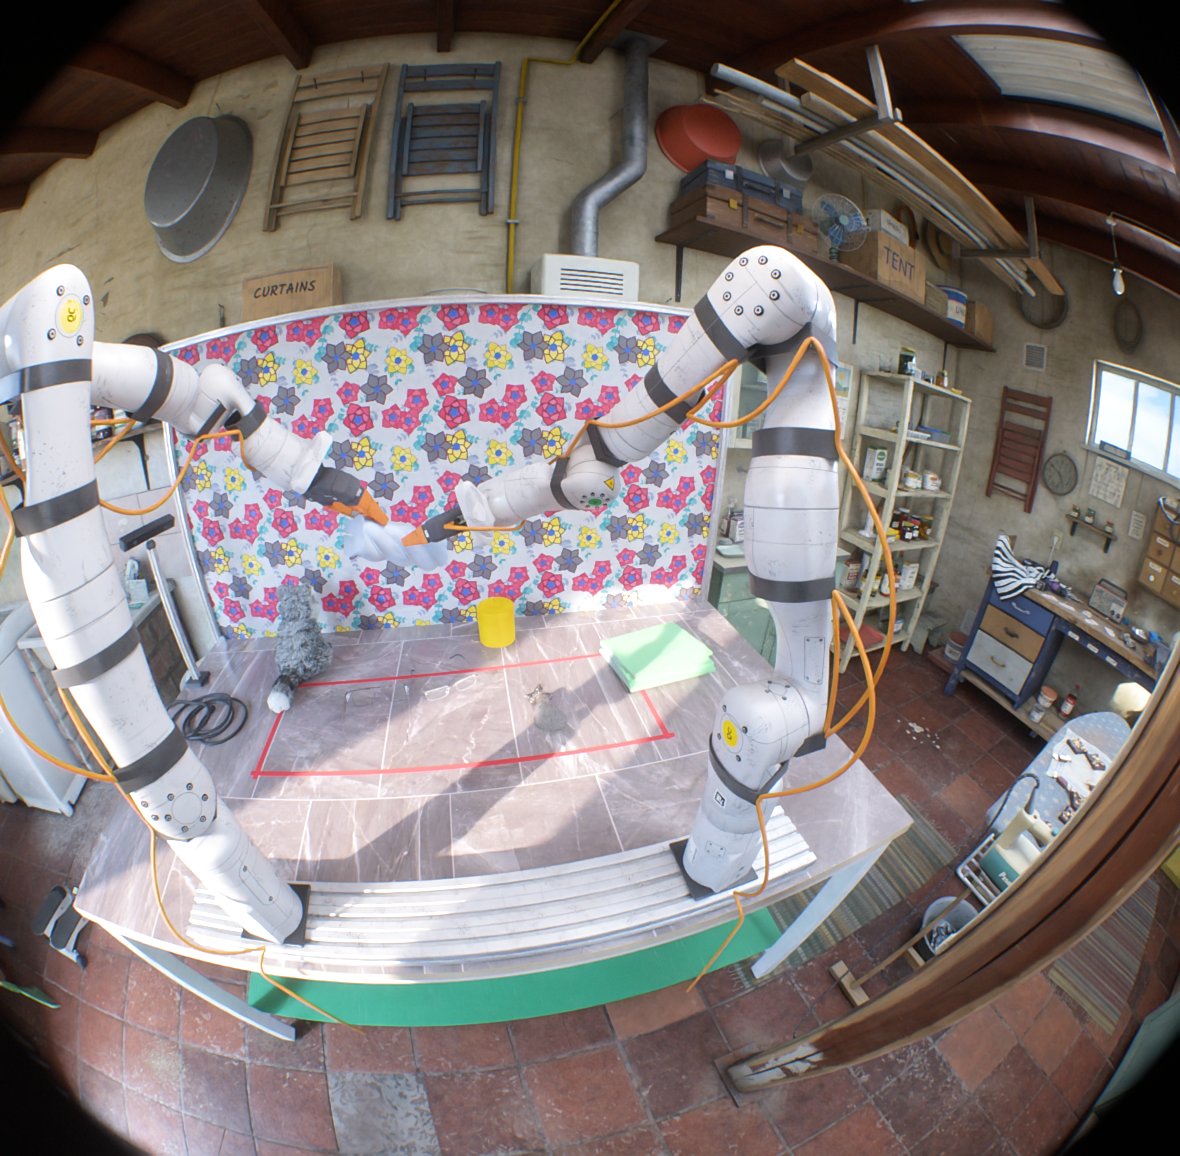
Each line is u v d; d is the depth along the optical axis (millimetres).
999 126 529
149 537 700
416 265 1331
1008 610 1829
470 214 1300
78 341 136
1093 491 1502
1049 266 1331
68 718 1078
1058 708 1719
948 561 2697
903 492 2095
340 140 962
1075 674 1686
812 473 351
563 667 1077
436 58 893
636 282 1391
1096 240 783
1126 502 1285
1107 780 191
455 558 1168
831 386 324
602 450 530
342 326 847
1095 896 142
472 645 1145
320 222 1123
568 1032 866
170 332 1058
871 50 505
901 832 626
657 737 867
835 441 347
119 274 816
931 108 733
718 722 455
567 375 1045
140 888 358
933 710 2155
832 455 350
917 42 407
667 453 1199
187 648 836
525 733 865
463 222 1307
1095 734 718
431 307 890
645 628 1257
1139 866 108
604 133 1261
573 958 467
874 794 695
